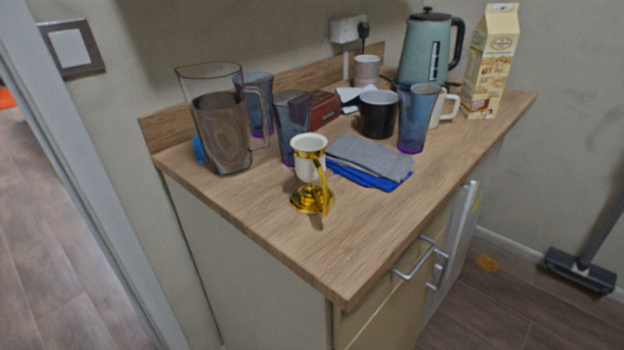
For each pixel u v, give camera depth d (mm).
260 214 534
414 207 540
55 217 1895
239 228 540
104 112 624
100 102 613
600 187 1227
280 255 474
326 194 442
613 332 1235
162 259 845
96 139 631
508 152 1403
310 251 463
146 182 738
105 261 1599
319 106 771
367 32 1047
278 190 590
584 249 1361
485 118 825
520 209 1475
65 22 528
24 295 1443
